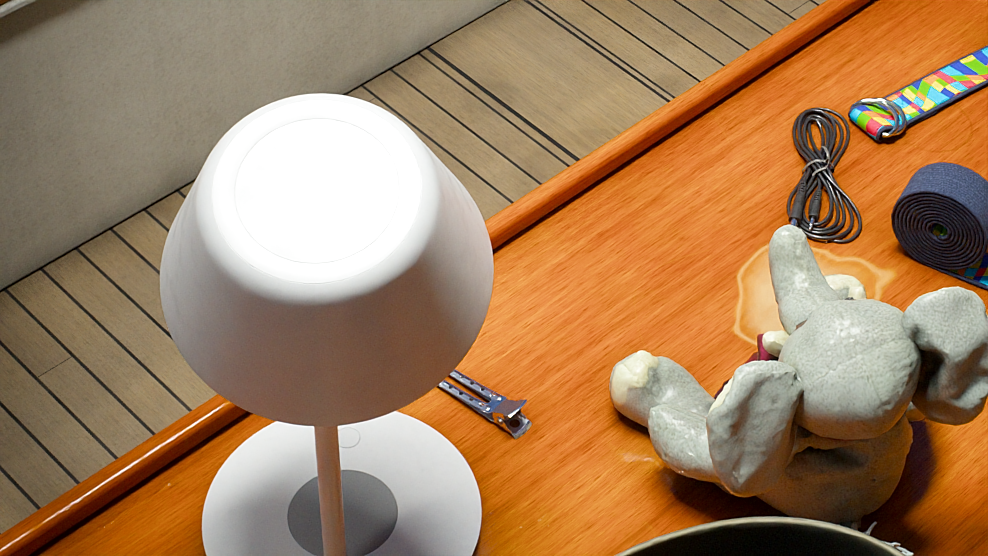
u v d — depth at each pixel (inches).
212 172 43.73
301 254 42.98
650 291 61.26
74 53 92.31
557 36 113.99
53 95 92.78
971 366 51.51
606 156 64.13
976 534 55.70
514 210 62.07
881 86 68.80
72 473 90.25
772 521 41.14
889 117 67.31
